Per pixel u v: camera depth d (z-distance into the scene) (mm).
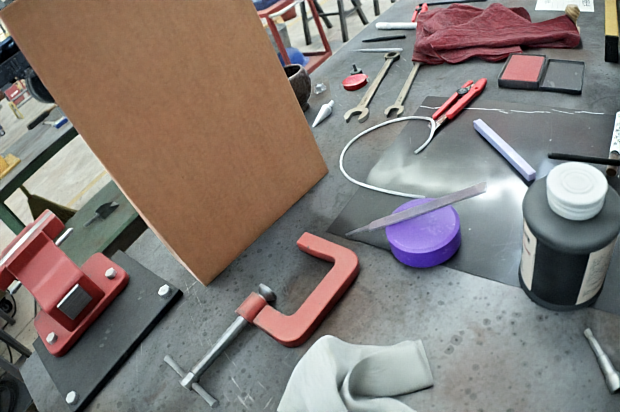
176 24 381
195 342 455
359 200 536
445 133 577
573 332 306
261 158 514
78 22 311
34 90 6132
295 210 569
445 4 1000
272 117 508
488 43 700
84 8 309
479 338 341
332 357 334
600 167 421
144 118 390
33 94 6388
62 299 486
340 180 584
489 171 488
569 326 312
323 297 419
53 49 304
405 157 568
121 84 361
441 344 352
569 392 271
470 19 783
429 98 663
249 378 396
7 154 1822
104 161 375
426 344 357
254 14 449
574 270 282
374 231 486
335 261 450
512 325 337
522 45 700
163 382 425
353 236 492
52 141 1626
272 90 496
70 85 327
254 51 462
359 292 429
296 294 458
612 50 547
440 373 331
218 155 468
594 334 295
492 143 517
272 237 544
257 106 487
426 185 511
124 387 436
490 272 385
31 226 549
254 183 518
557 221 279
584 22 696
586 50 616
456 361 334
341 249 458
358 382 326
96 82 343
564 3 791
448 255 411
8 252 518
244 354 420
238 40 442
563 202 266
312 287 457
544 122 517
